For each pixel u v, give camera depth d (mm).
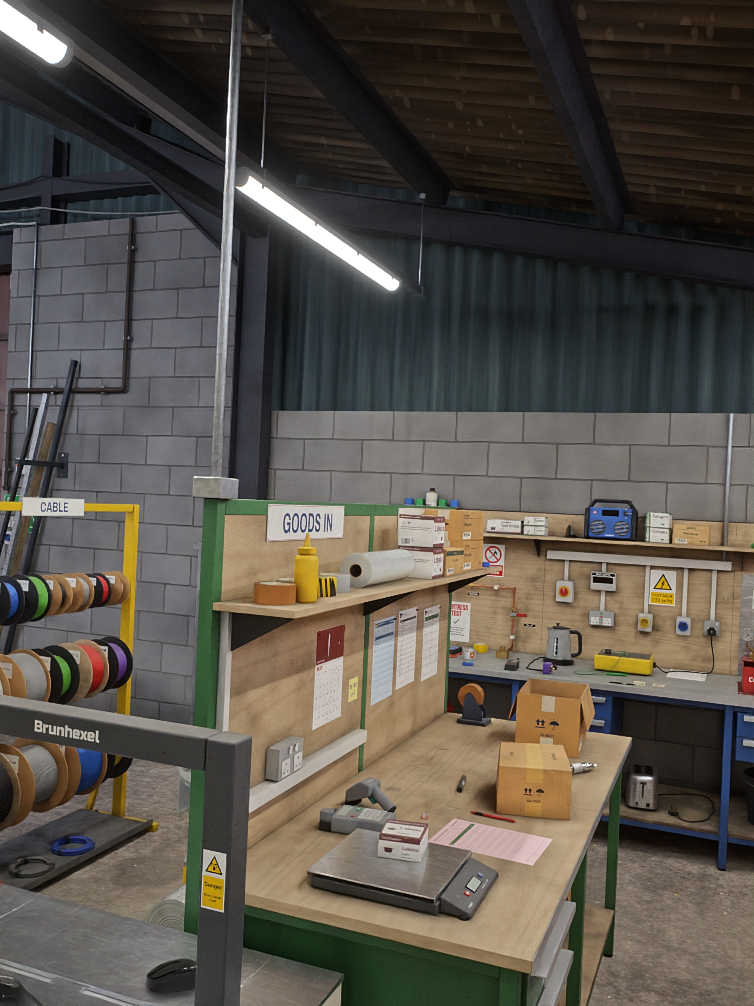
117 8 4457
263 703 2384
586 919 3542
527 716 3399
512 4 3042
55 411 7164
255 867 2221
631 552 5456
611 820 3648
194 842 2130
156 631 6768
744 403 5475
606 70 3739
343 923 1983
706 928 3943
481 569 3645
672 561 5319
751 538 5205
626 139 4414
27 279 7294
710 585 5284
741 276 5191
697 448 5345
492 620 5774
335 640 2806
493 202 6110
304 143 5876
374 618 3112
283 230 6708
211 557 2125
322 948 2077
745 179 4596
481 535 3693
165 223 6798
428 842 2320
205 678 2126
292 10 3815
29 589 4083
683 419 5377
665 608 5377
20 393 7302
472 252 6165
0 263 7418
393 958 2011
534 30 3184
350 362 6494
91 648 4517
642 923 3962
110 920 2119
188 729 1745
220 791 1674
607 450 5541
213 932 1675
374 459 6124
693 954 3704
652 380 5662
